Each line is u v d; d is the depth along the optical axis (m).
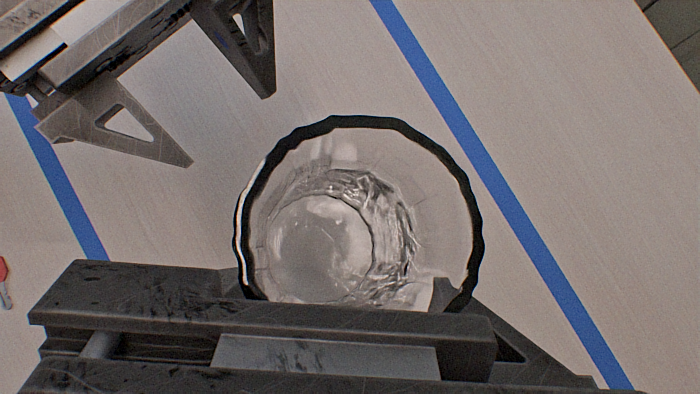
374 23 0.436
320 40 0.436
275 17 0.440
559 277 0.406
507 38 0.431
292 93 0.431
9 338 0.414
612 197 0.412
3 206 0.428
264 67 0.189
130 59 0.196
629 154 0.416
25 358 0.412
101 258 0.420
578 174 0.415
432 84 0.428
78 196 0.427
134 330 0.089
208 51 0.438
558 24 0.431
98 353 0.085
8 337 0.414
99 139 0.173
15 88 0.180
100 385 0.074
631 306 0.401
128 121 0.433
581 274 0.406
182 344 0.094
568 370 0.118
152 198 0.424
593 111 0.421
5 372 0.411
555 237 0.410
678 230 0.407
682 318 0.399
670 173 0.413
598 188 0.413
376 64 0.432
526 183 0.416
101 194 0.426
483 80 0.427
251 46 0.199
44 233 0.424
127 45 0.167
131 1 0.150
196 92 0.434
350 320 0.091
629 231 0.409
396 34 0.434
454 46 0.432
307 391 0.076
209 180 0.425
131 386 0.074
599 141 0.418
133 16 0.151
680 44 0.600
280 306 0.093
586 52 0.427
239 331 0.089
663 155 0.415
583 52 0.428
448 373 0.094
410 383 0.079
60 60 0.145
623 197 0.412
